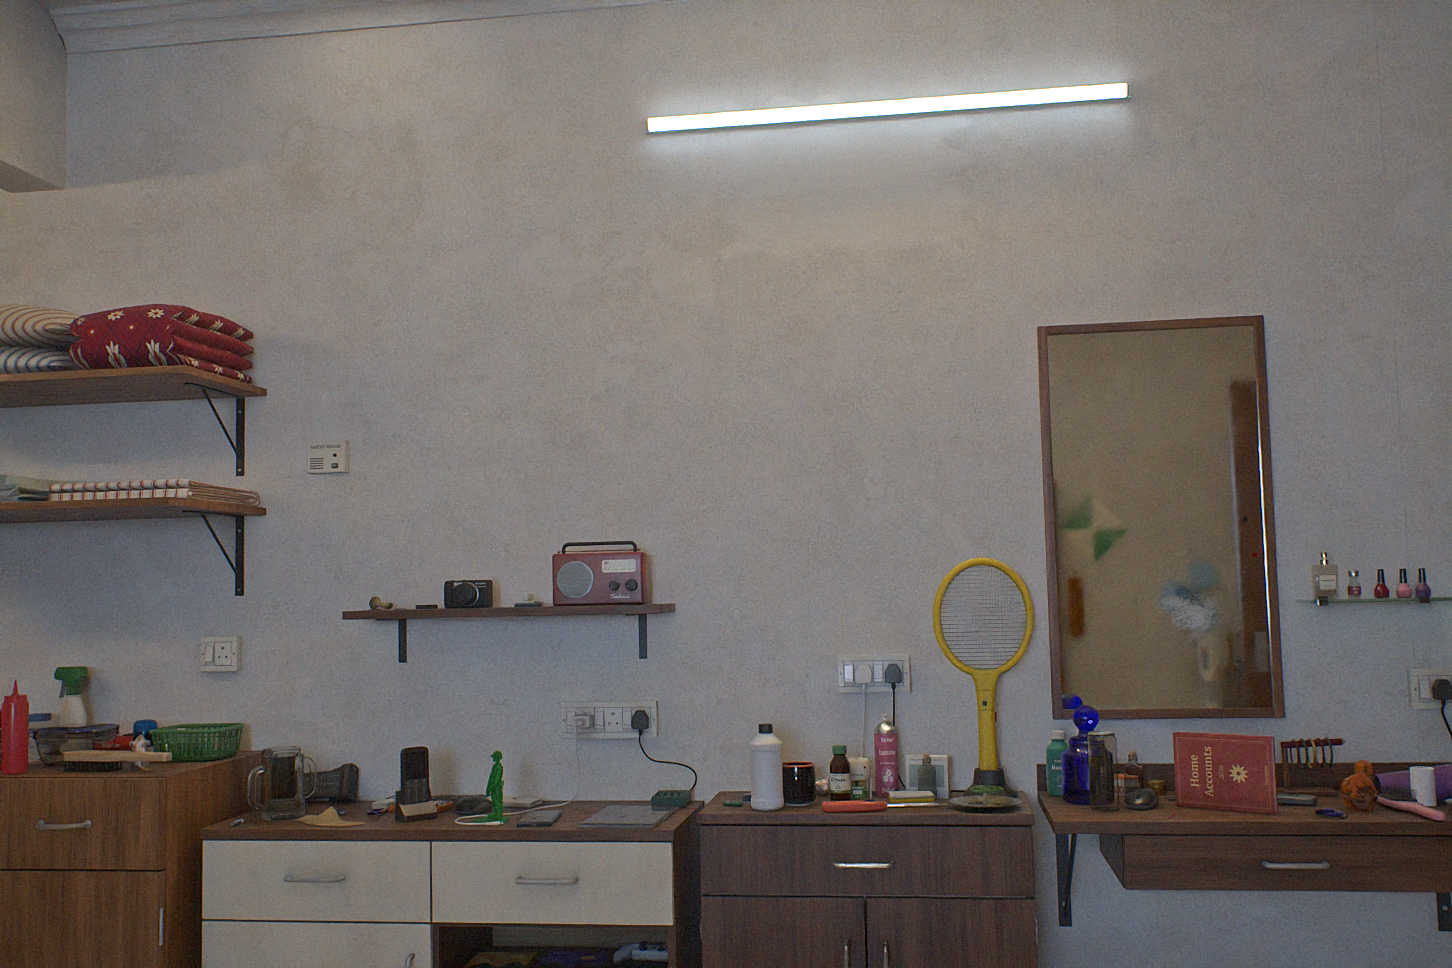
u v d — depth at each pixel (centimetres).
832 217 321.8
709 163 327.2
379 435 334.4
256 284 342.0
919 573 312.8
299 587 334.6
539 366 329.7
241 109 346.1
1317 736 297.7
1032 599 308.7
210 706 335.7
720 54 328.8
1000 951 274.0
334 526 334.4
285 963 286.9
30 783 290.1
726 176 326.3
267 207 343.1
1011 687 308.0
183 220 346.3
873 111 318.8
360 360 336.6
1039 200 315.0
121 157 350.1
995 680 298.2
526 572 326.5
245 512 326.7
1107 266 311.7
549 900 279.7
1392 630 297.1
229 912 289.5
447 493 330.8
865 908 307.2
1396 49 305.8
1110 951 300.8
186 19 344.7
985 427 313.1
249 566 336.9
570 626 323.9
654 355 325.7
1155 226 310.7
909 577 313.1
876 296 318.9
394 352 335.4
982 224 316.5
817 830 281.0
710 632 318.9
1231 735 273.5
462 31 338.9
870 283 319.4
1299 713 298.6
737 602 318.5
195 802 298.4
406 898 284.1
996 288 315.0
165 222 347.0
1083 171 314.0
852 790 295.7
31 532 346.2
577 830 279.7
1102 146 313.8
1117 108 313.9
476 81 337.4
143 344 306.6
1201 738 277.2
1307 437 302.6
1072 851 280.3
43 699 342.4
